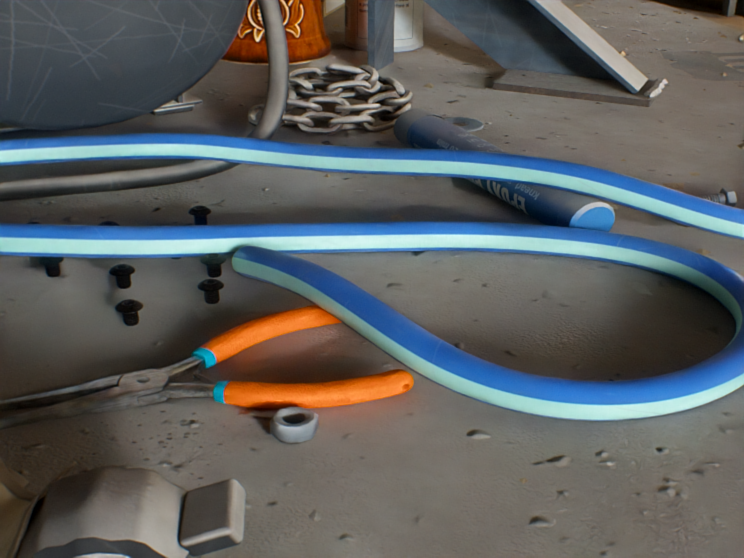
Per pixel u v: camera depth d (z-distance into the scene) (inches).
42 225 18.31
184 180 23.07
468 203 22.89
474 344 17.15
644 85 31.87
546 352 17.00
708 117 29.79
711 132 28.47
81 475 11.05
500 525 12.94
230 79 31.48
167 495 11.10
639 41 38.57
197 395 15.08
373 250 20.07
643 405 14.85
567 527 12.96
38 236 18.13
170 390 15.02
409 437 14.63
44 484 13.25
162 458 13.90
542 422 15.11
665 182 24.64
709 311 18.58
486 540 12.67
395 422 14.96
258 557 12.20
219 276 19.04
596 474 14.00
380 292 18.74
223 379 15.82
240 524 10.84
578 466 14.16
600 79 32.31
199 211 20.81
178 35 24.33
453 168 21.53
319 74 29.28
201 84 30.86
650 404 14.88
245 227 19.24
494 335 17.45
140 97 25.05
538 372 16.41
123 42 23.45
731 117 29.89
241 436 14.46
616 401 14.76
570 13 31.43
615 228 21.92
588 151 26.51
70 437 14.24
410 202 22.80
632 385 14.96
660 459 14.38
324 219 21.73
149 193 22.68
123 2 22.89
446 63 34.28
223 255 19.26
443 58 34.89
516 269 19.87
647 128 28.55
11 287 18.30
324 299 16.65
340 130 26.94
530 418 15.20
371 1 31.63
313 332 17.29
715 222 20.13
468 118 28.50
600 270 19.98
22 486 13.04
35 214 21.36
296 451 14.20
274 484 13.51
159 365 16.11
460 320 17.89
